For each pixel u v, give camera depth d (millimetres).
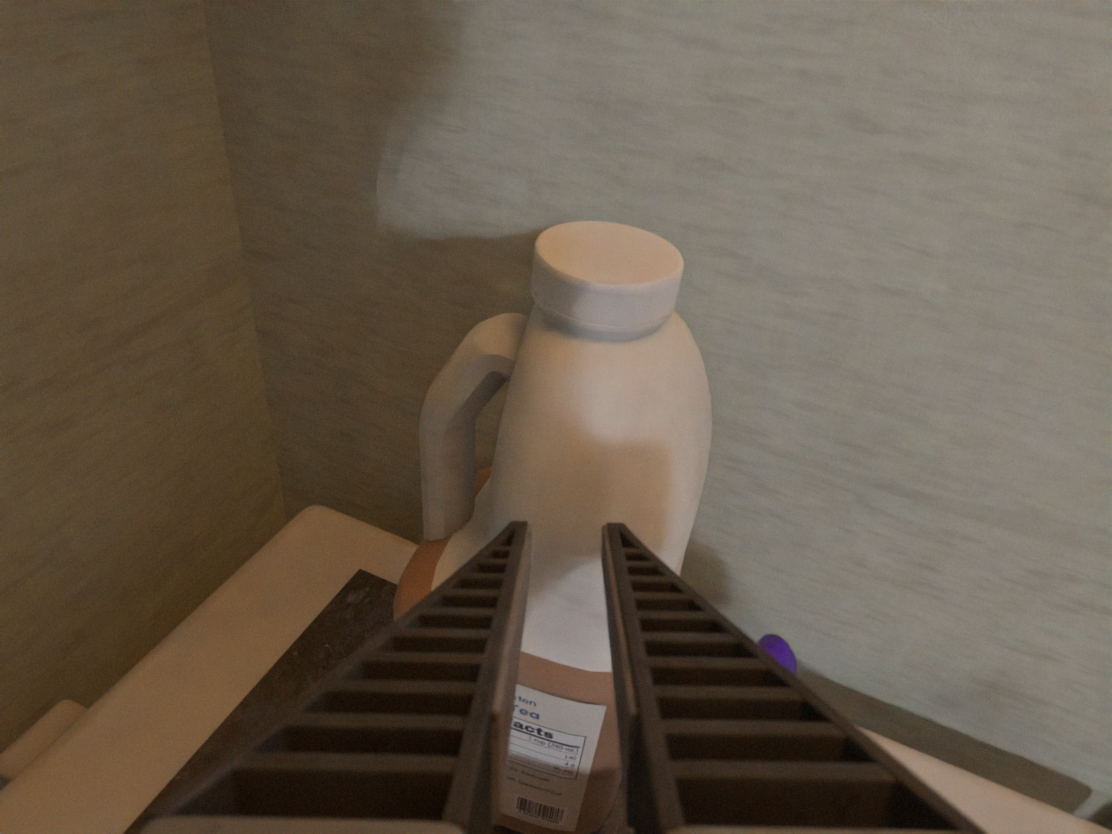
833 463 372
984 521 357
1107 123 258
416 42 340
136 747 341
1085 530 339
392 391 469
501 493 219
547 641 241
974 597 381
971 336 314
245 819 73
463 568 145
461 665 107
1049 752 416
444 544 279
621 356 204
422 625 124
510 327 230
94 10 326
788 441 375
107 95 344
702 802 82
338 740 91
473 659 108
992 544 361
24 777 327
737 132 307
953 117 275
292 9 356
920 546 378
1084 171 268
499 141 350
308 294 452
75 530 407
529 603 233
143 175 375
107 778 329
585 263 201
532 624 239
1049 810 366
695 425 223
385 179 387
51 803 319
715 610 126
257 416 519
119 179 363
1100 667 374
